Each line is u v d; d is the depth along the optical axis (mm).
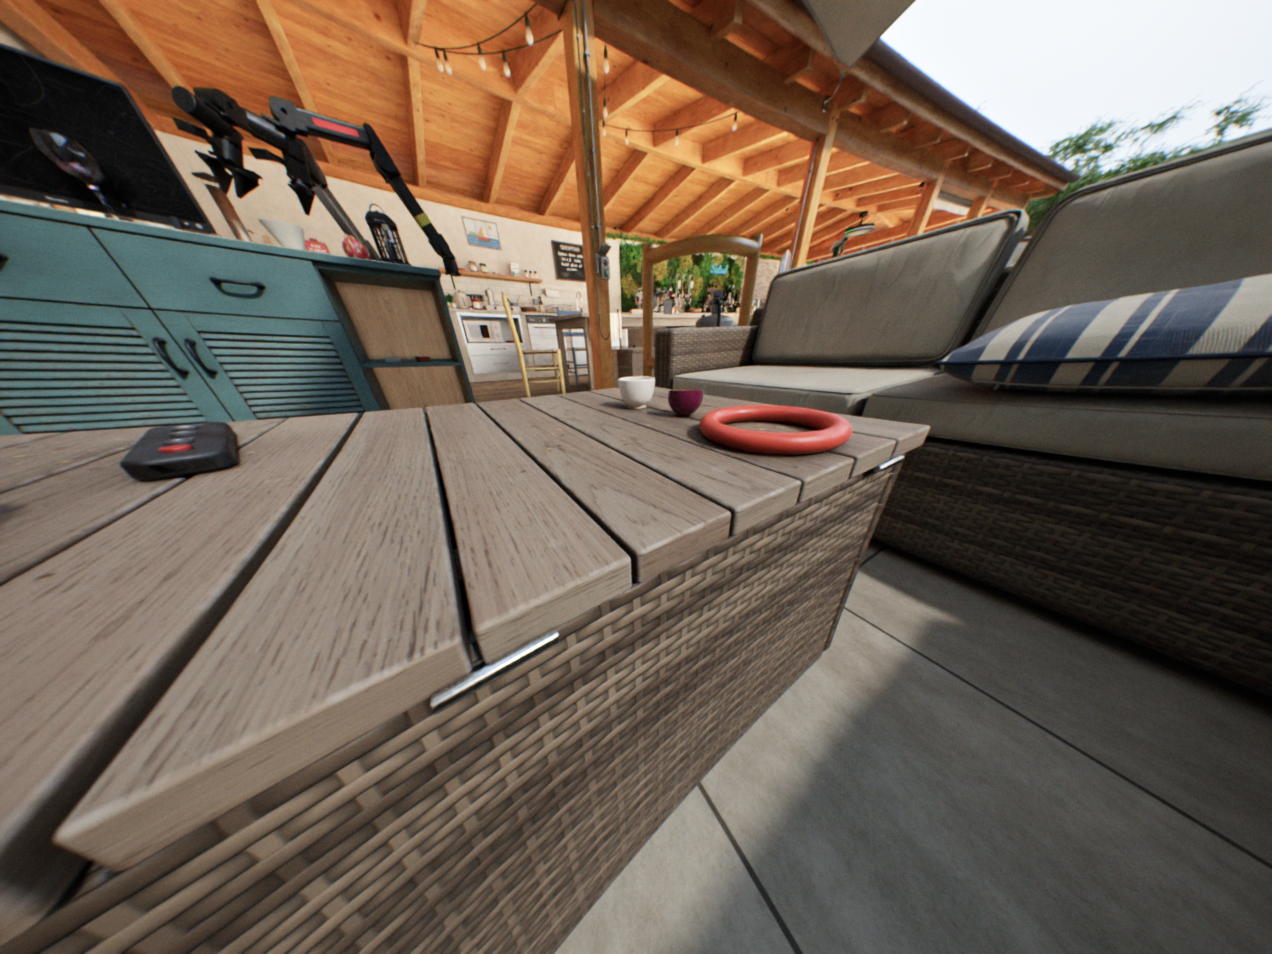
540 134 3740
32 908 89
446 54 2545
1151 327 471
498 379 4623
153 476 267
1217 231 686
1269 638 475
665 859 354
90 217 1068
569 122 3388
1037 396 567
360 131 1311
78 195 1184
